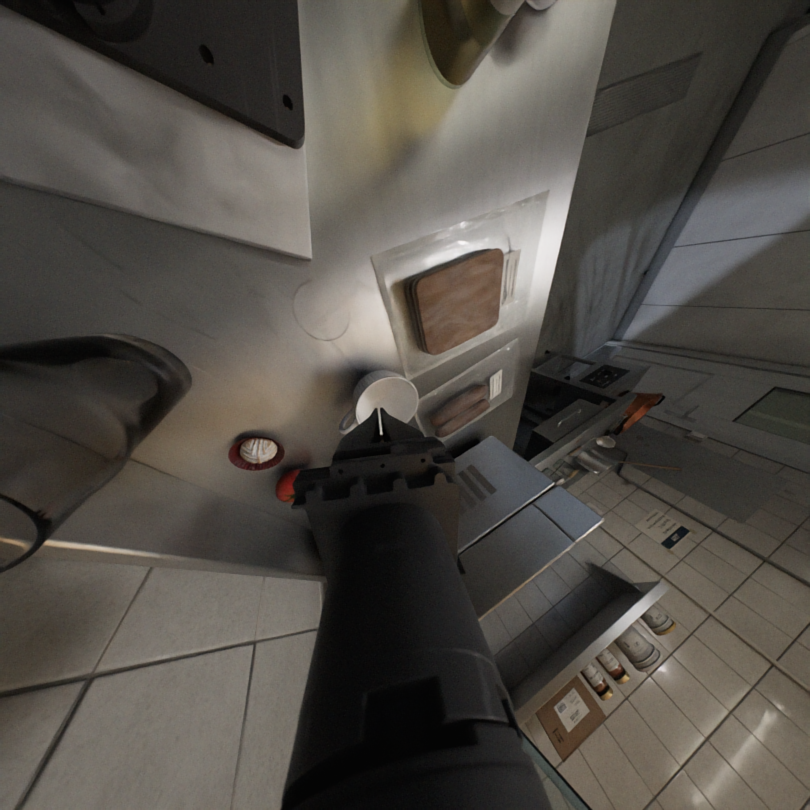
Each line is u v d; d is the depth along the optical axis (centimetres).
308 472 8.7
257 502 30.9
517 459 42.6
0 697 10.8
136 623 16.3
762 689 71.2
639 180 124.4
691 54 95.6
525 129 18.8
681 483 119.7
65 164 10.2
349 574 6.0
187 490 23.4
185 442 21.4
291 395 23.6
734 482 112.5
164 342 16.4
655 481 124.6
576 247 133.1
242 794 16.5
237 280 16.2
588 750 73.3
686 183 143.8
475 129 17.2
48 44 8.7
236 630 22.2
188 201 12.5
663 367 185.5
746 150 125.9
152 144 10.9
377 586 5.3
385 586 5.3
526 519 34.1
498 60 15.5
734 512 104.2
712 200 143.3
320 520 8.2
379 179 16.4
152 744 14.1
